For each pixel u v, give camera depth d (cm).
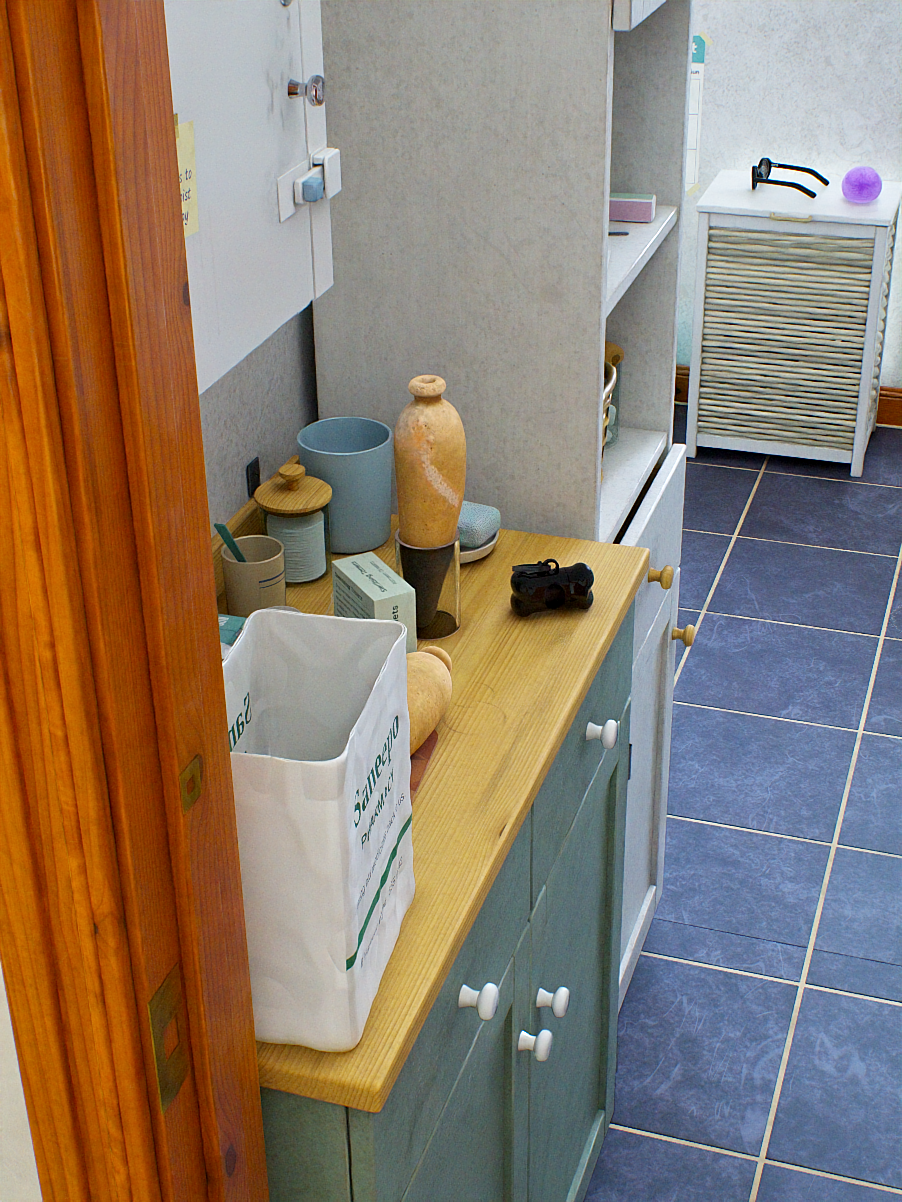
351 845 110.3
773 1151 221.5
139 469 82.5
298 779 107.0
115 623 84.0
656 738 236.3
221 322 127.0
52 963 92.6
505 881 144.9
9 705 84.7
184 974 97.5
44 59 71.2
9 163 71.3
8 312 74.6
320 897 110.9
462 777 145.1
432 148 171.4
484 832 138.5
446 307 178.8
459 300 178.0
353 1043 116.9
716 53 395.0
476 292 177.0
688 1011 244.0
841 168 398.1
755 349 390.2
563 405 179.8
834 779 292.6
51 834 88.3
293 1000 116.0
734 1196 215.2
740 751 300.2
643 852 239.3
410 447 155.8
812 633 335.1
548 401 180.1
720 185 390.5
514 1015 155.5
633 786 224.2
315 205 140.6
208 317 124.8
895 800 287.2
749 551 365.0
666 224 200.6
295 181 135.1
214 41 119.7
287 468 171.2
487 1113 154.7
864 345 381.4
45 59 71.2
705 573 356.8
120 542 83.3
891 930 258.6
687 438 404.6
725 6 389.7
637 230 197.6
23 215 72.5
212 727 96.7
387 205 175.6
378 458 176.2
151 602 86.0
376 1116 118.6
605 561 178.4
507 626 167.0
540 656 162.1
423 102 169.5
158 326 81.6
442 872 134.1
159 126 81.2
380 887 120.9
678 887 268.1
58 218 73.9
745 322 387.9
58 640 82.2
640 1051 237.3
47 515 79.0
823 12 383.8
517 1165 165.8
